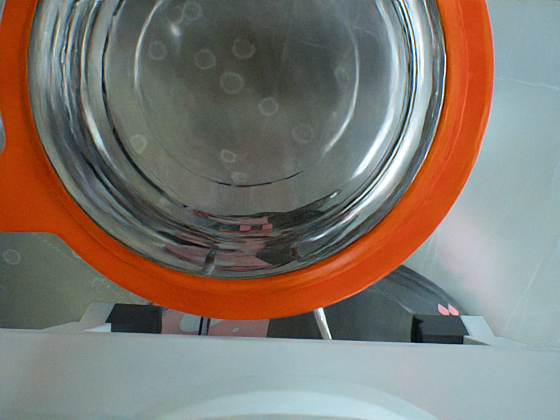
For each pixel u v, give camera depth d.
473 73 0.204
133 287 0.217
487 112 0.205
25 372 0.162
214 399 0.120
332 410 0.120
